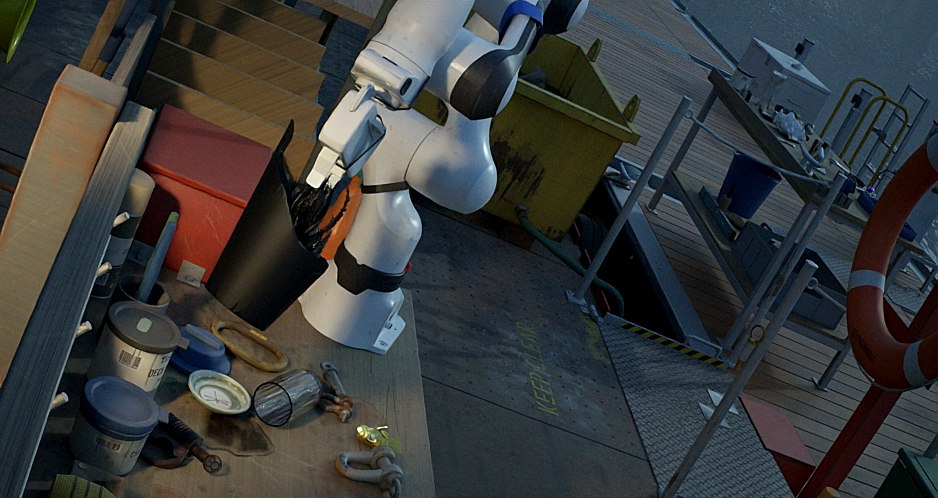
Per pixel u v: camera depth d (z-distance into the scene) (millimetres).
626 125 5522
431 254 5228
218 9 3055
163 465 1669
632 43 12085
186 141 2222
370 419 2048
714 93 7085
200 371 1886
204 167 2161
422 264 5095
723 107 11390
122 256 1958
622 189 7411
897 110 10728
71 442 1595
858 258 3433
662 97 10429
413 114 2164
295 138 2496
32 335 628
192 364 1915
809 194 5570
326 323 2223
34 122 4541
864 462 5425
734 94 6705
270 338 2126
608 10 13208
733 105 6666
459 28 1668
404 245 2191
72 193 926
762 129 6244
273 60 2888
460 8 1652
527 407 4423
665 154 8700
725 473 4667
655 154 5290
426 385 4226
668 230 7135
